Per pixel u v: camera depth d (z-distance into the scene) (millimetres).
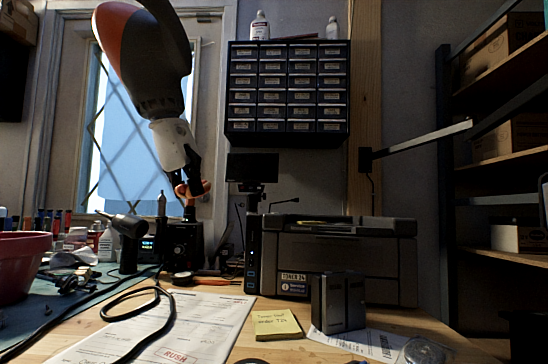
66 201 1024
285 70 884
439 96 910
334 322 315
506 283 866
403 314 388
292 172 946
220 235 930
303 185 939
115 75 1057
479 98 890
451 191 860
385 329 335
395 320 365
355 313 328
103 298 408
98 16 347
